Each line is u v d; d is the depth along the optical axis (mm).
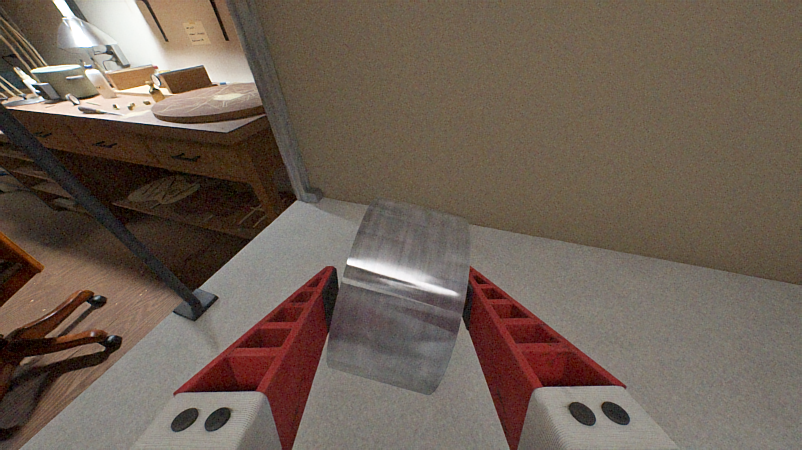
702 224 509
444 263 104
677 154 450
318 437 361
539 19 400
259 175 1024
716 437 345
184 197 1858
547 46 417
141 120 996
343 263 611
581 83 432
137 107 1155
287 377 68
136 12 1448
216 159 1039
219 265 1601
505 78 464
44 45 1867
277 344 80
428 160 622
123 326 1301
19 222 2039
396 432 362
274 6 516
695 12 345
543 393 55
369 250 104
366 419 375
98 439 368
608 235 590
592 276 555
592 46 399
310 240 678
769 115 383
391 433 361
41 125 1335
